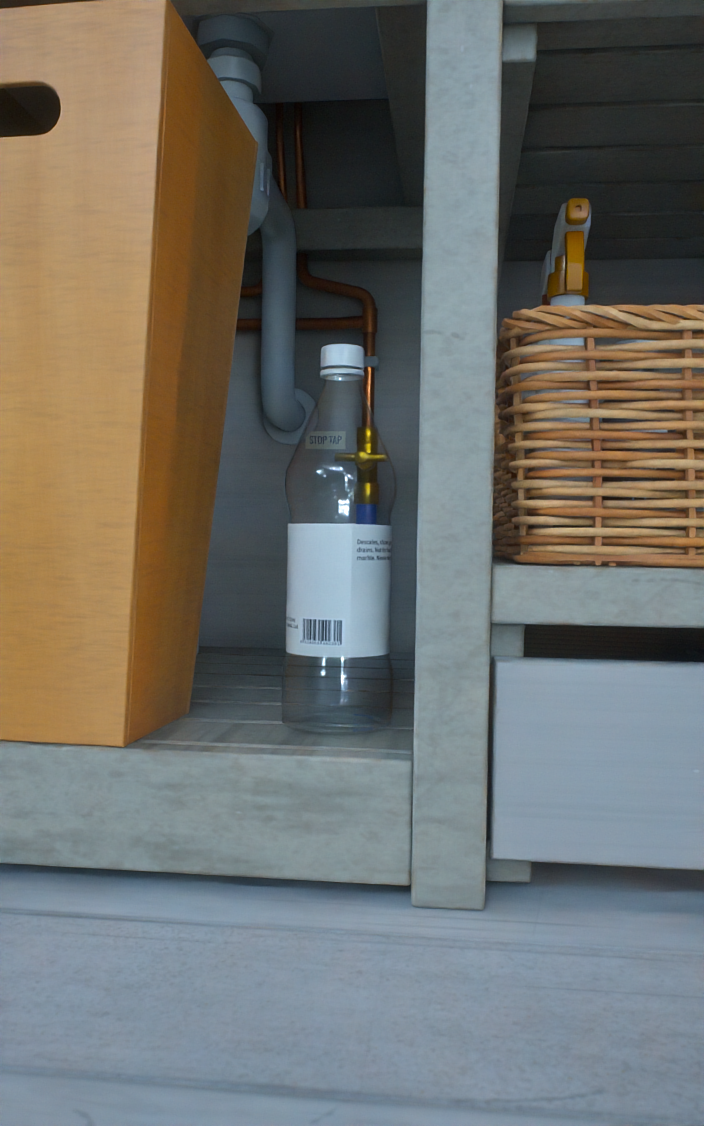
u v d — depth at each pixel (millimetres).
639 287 1099
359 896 578
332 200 1136
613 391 553
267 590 1156
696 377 554
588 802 553
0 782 589
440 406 551
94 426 562
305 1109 360
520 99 616
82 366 559
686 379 550
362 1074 384
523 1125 352
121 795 580
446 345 550
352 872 566
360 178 1132
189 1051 399
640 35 617
